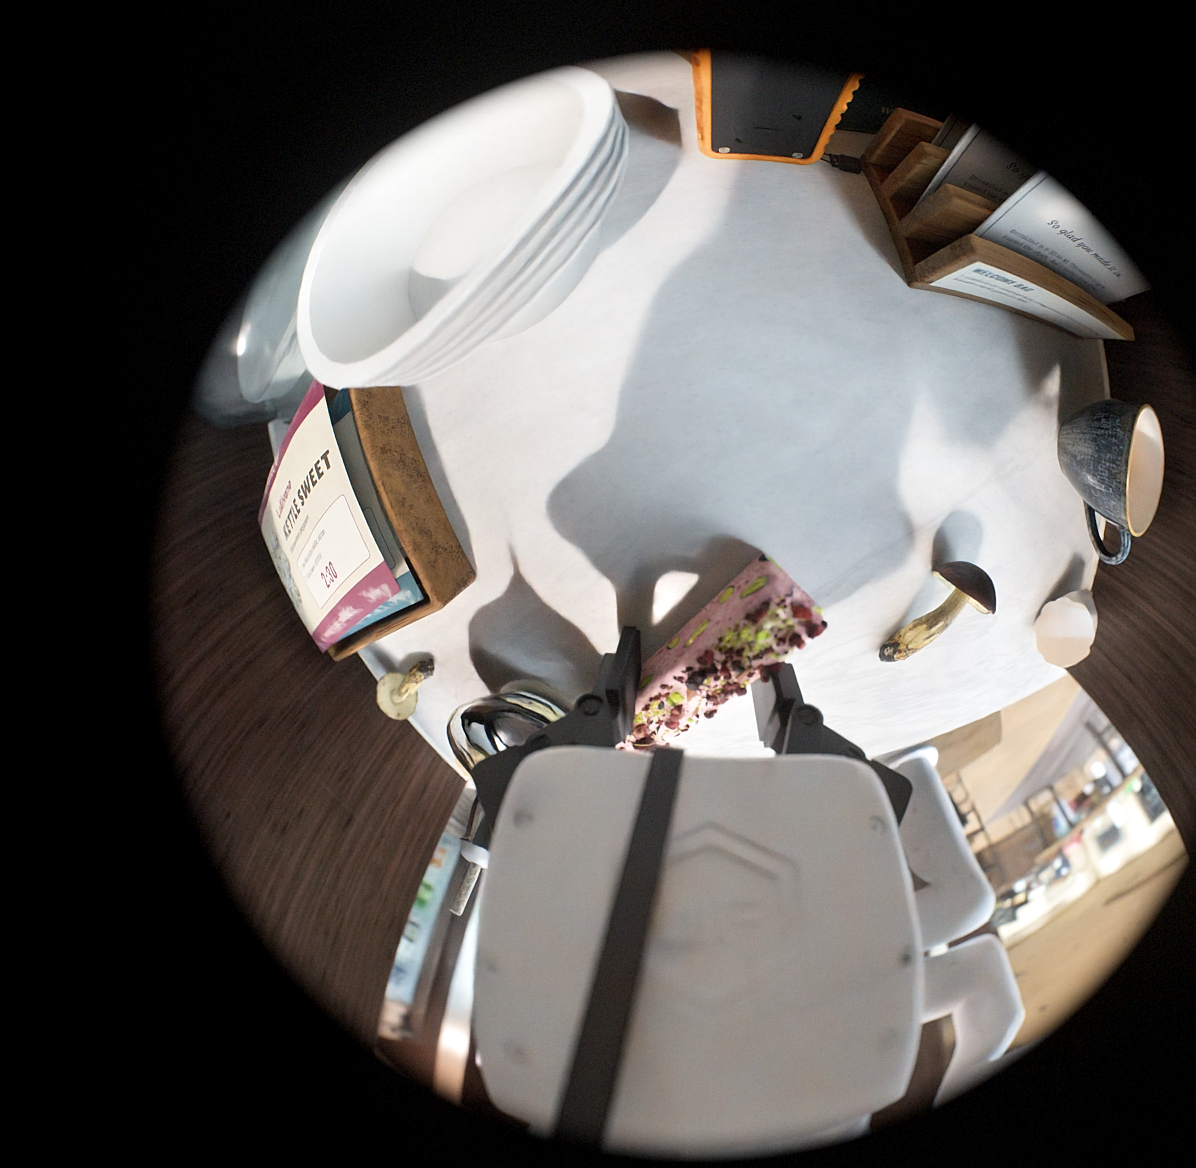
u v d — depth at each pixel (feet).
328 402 0.233
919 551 0.414
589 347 0.299
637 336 0.295
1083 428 0.209
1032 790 7.620
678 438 0.358
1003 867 9.858
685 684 0.410
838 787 0.228
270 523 0.235
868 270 0.227
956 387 0.290
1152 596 0.211
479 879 4.324
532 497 0.394
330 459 0.222
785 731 0.360
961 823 3.524
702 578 0.449
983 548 0.401
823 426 0.342
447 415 0.327
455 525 0.412
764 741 0.420
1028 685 0.562
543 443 0.359
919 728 0.615
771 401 0.331
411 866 0.477
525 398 0.327
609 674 0.375
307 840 0.230
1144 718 0.215
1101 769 7.562
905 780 0.297
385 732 0.585
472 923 3.323
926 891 0.858
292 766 0.277
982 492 0.358
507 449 0.360
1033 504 0.352
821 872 0.168
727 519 0.407
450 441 0.347
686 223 0.212
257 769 0.179
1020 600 0.443
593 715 0.340
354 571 0.293
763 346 0.298
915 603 0.457
